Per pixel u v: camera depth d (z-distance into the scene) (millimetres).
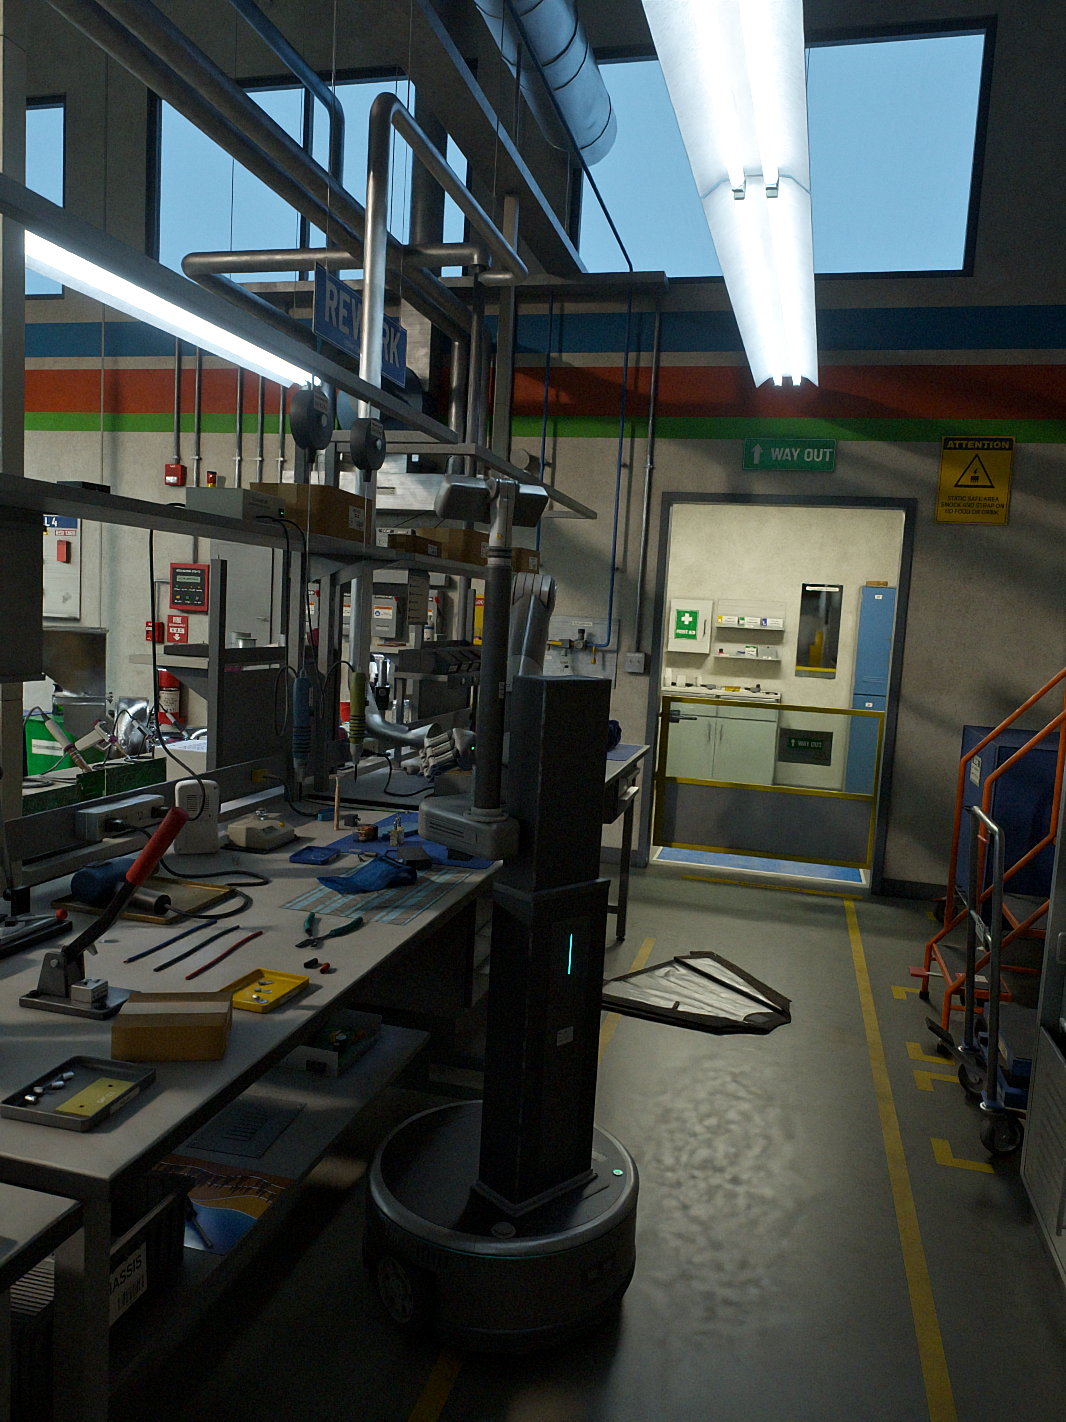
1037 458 5255
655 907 5148
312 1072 2498
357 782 3195
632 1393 1912
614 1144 2309
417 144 3152
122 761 3337
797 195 3016
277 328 5739
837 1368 2007
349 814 2574
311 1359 1952
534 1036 2001
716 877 5825
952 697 5455
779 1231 2451
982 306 5259
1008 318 5233
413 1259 1972
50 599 6825
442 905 1928
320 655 2962
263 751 2842
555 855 2008
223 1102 1170
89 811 1991
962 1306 2214
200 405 6435
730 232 3346
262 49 6135
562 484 5893
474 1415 1839
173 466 6471
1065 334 5174
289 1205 2444
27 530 1771
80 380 6639
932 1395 1949
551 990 2017
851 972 4337
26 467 6800
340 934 1727
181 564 6487
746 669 8805
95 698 4432
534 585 2270
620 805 4213
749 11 2077
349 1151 2699
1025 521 5294
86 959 1544
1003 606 5354
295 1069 2509
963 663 5427
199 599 6472
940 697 5470
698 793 6019
